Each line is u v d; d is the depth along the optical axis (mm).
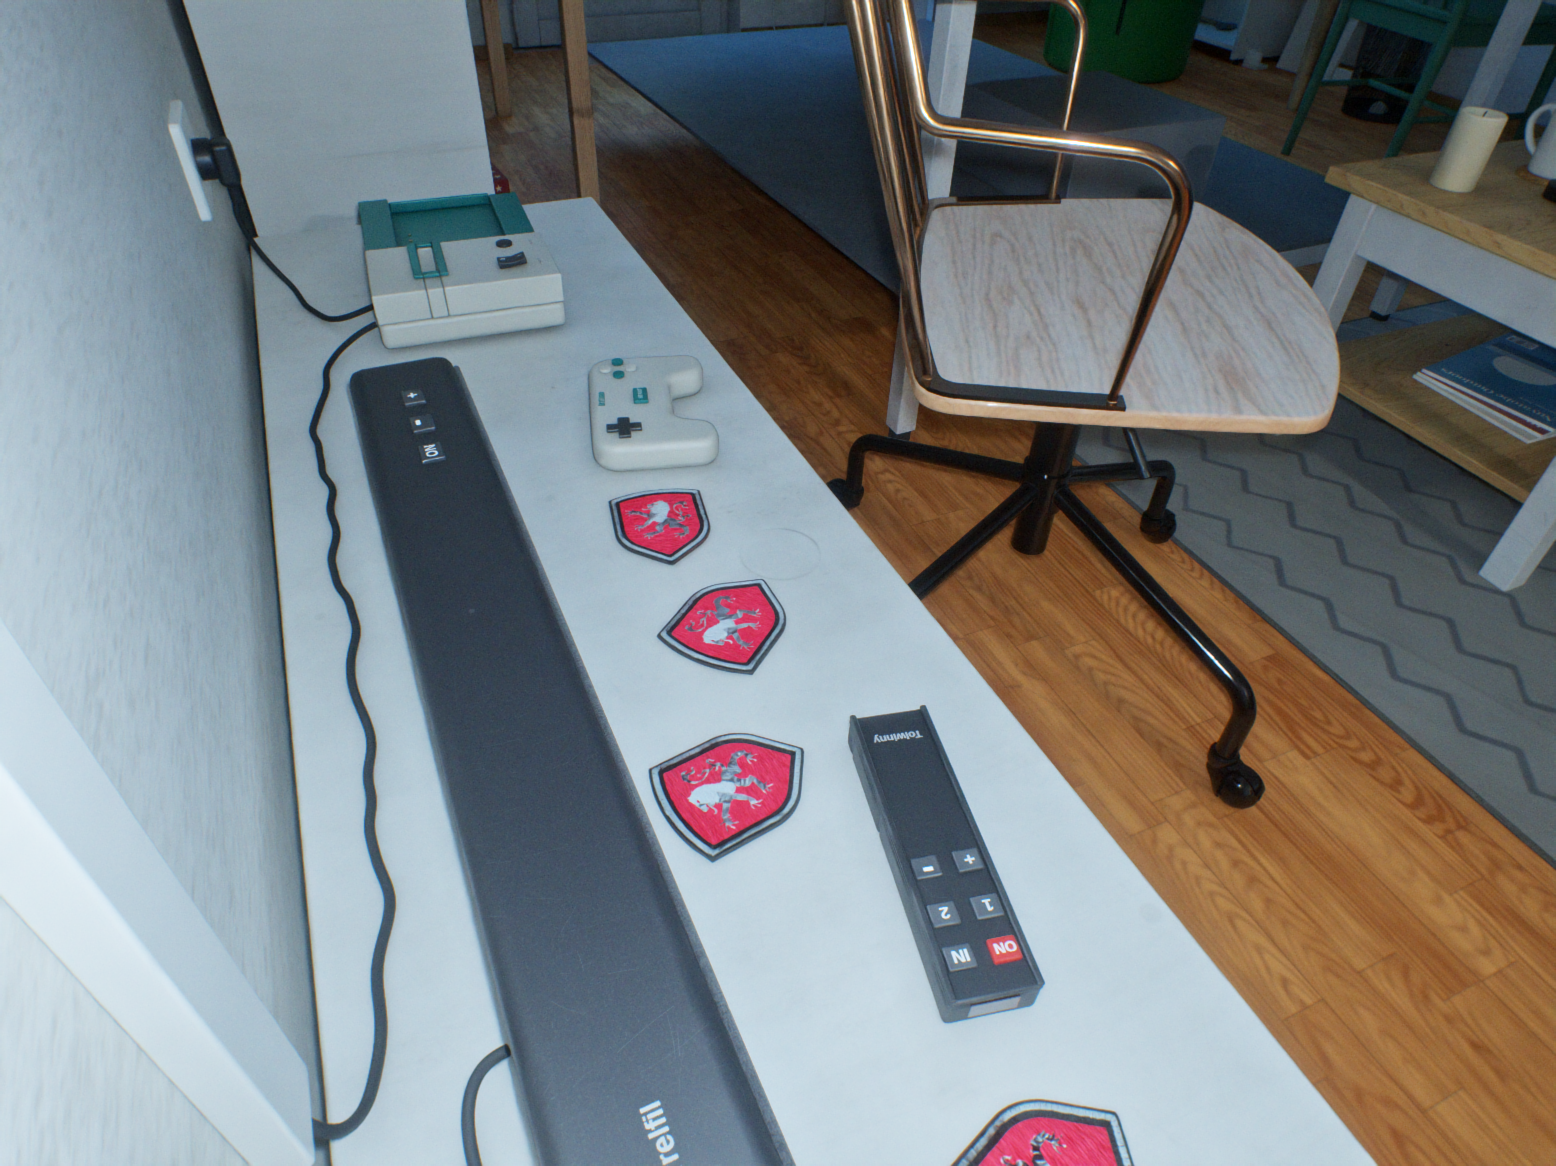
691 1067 365
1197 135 1832
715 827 514
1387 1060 888
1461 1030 912
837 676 605
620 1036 372
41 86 451
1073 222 1111
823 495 750
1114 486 1569
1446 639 1317
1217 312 926
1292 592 1381
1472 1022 918
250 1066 318
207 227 896
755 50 2778
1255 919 994
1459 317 1762
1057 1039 438
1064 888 497
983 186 1967
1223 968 953
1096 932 479
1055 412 805
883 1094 418
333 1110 406
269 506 826
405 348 907
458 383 749
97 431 400
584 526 711
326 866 493
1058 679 1244
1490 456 1405
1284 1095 423
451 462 660
